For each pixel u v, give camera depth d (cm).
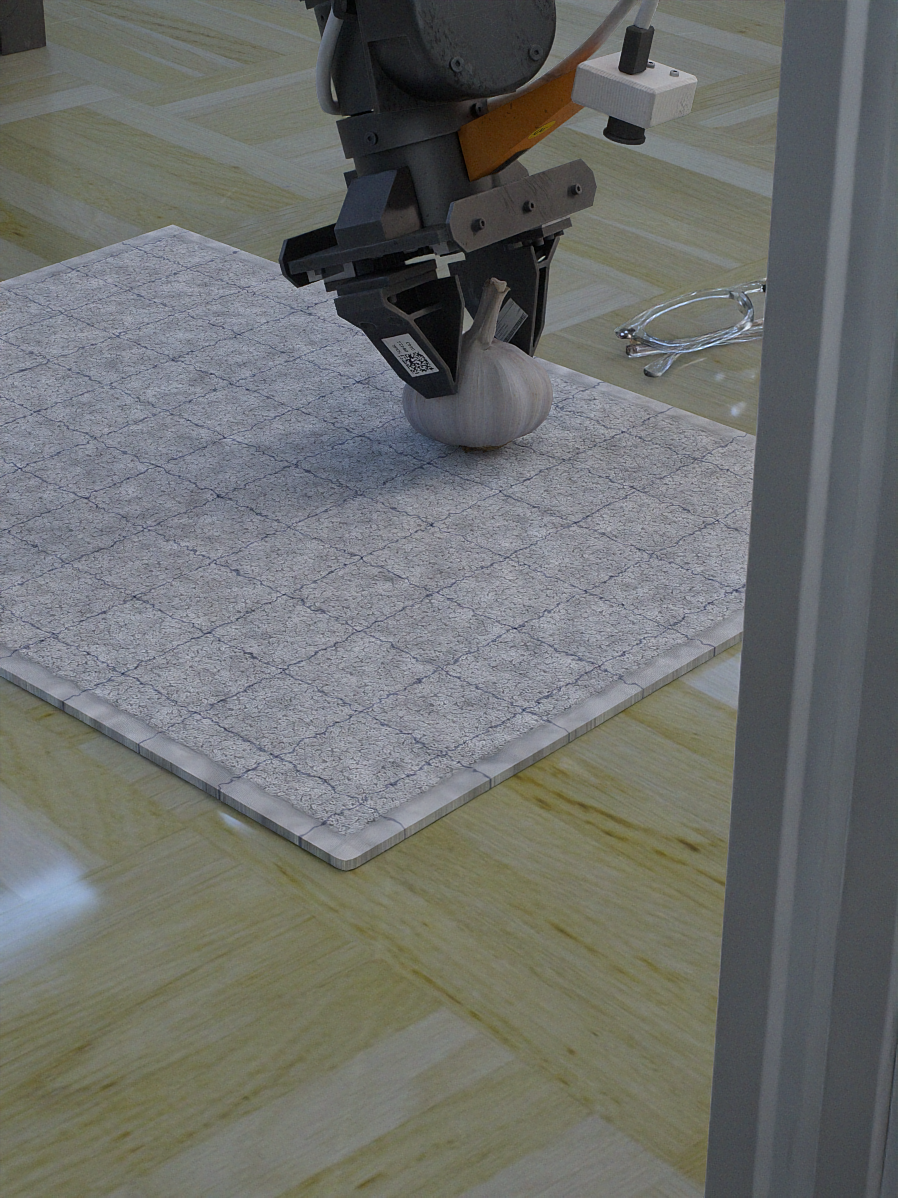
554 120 98.8
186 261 125.4
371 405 110.1
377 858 80.2
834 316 27.6
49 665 90.1
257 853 80.4
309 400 110.6
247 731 86.2
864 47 26.1
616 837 81.3
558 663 90.3
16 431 107.6
